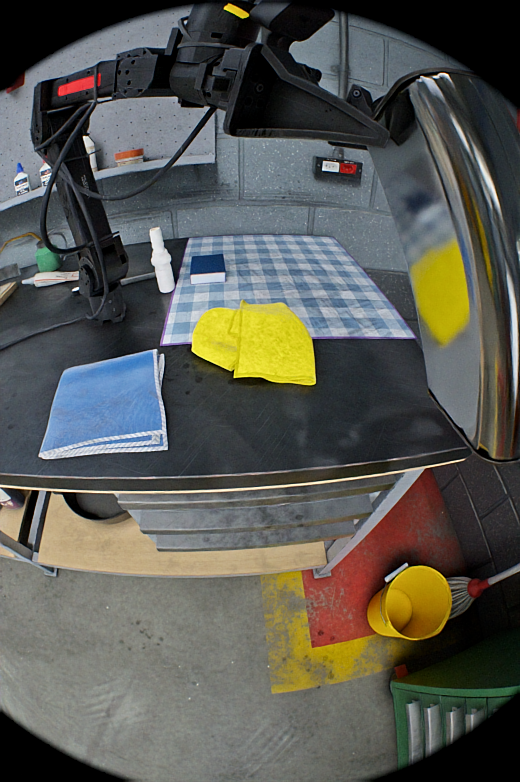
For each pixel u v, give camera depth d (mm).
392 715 597
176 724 613
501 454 122
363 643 815
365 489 406
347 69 442
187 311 527
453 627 795
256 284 595
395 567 1001
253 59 90
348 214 796
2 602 813
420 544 1054
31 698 557
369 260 911
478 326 108
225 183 717
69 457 325
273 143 638
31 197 538
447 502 1154
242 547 550
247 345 430
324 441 346
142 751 510
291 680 742
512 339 96
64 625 814
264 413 374
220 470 321
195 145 613
